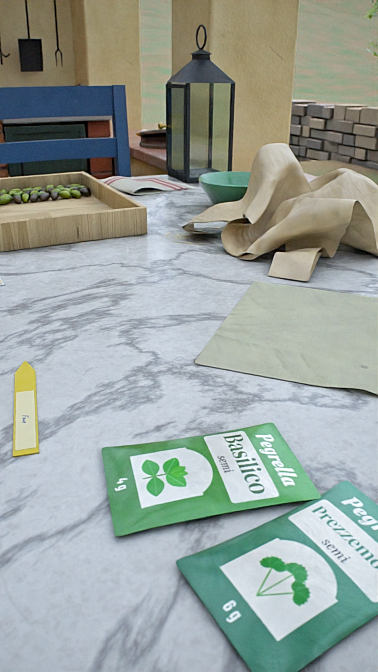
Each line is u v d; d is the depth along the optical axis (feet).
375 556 0.834
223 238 2.305
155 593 0.795
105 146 4.708
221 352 1.481
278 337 1.568
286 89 4.447
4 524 0.913
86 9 7.051
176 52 4.597
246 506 0.940
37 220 2.296
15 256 2.239
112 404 1.252
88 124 6.684
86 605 0.774
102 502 0.966
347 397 1.288
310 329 1.619
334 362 1.436
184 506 0.933
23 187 3.242
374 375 1.365
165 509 0.928
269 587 0.782
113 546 0.875
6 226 2.249
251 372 1.385
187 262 2.183
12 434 1.143
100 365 1.417
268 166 2.360
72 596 0.787
